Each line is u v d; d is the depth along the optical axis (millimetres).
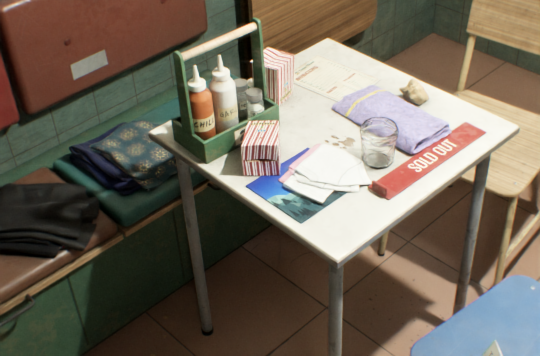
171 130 1855
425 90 1894
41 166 2304
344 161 1688
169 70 2579
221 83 1723
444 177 1676
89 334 2177
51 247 1937
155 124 2357
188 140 1762
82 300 2095
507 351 1670
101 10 2215
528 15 2209
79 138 2406
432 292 2407
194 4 2454
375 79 1986
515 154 2196
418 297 2393
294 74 2021
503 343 1687
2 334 1943
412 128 1752
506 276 2445
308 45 2882
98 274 2094
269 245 2599
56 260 1939
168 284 2330
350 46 3244
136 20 2320
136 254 2167
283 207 1617
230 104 1752
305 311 2369
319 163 1684
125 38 2320
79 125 2414
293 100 1932
